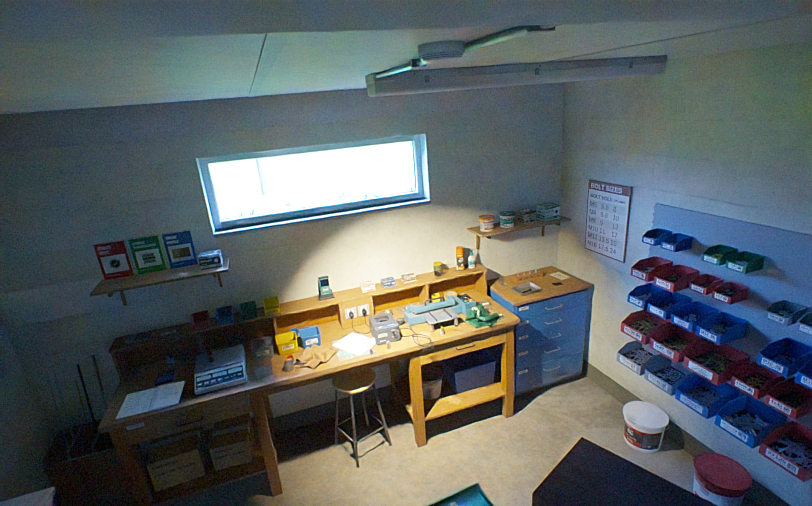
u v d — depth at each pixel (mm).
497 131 3446
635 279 3203
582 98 3371
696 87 2519
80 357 2894
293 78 1646
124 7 155
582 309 3636
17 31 177
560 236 3927
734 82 2322
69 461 2759
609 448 3139
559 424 3405
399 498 2882
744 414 2530
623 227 3204
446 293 3639
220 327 2956
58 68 892
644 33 1149
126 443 2527
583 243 3658
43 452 2838
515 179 3629
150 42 697
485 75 1850
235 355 2850
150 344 2833
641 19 289
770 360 2186
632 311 3286
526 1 202
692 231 2678
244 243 3038
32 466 2697
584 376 3949
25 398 2759
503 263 3835
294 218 3166
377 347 2996
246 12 178
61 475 2768
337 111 2993
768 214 2283
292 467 3208
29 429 2738
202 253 2859
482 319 3151
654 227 2946
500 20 247
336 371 2871
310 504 2893
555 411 3547
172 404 2554
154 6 157
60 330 2807
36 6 145
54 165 2546
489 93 3331
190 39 700
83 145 2566
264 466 2927
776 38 1688
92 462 2810
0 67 818
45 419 2932
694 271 2710
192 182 2817
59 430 2971
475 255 3712
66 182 2590
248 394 2665
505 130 3467
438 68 1759
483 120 3378
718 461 2669
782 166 2183
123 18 171
